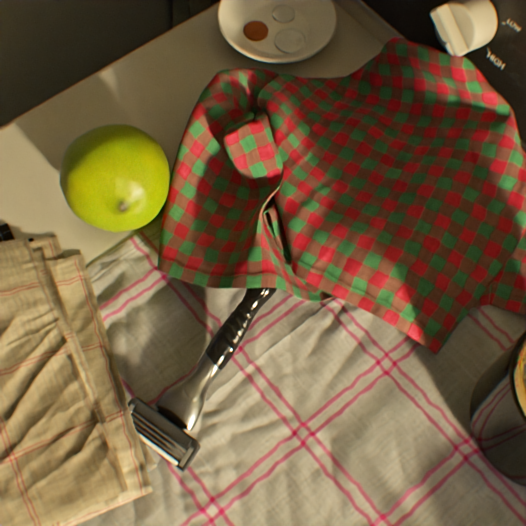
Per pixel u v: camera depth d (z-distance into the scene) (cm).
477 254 44.9
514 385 36.1
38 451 40.2
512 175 46.3
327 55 55.9
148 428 41.5
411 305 43.4
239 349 45.1
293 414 43.5
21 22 71.9
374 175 48.1
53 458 40.0
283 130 48.3
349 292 44.0
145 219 45.2
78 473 39.7
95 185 43.1
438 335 44.2
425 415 43.7
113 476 39.7
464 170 46.6
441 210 45.3
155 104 53.1
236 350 45.1
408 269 43.4
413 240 44.2
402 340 45.9
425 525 41.1
